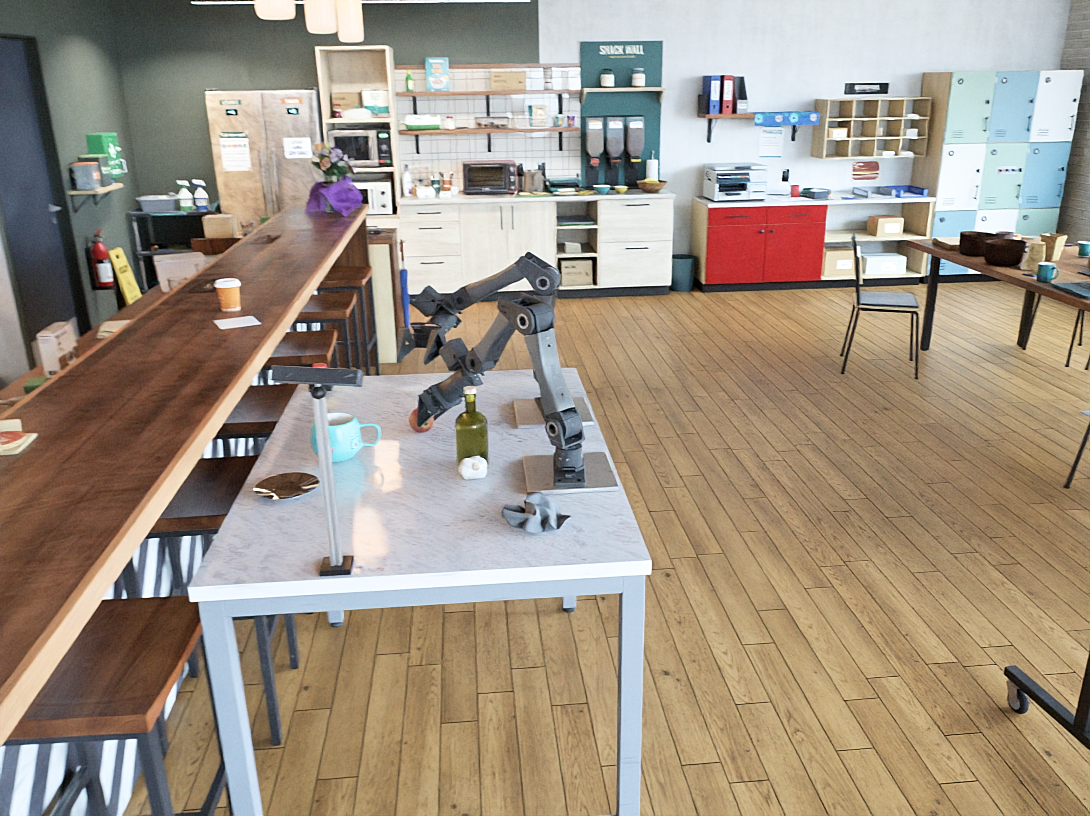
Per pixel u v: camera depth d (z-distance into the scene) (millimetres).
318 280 3708
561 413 2118
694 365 6056
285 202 7312
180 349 2663
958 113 7773
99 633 1879
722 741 2615
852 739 2615
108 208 7111
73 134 6529
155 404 2203
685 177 8245
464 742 2626
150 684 1715
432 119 7668
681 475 4376
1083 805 2370
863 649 3025
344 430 2230
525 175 7729
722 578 3468
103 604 1964
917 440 4754
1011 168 7978
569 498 2065
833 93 8123
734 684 2861
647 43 7808
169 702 2778
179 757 2584
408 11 7559
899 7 7930
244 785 1899
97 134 6765
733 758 2549
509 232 7658
